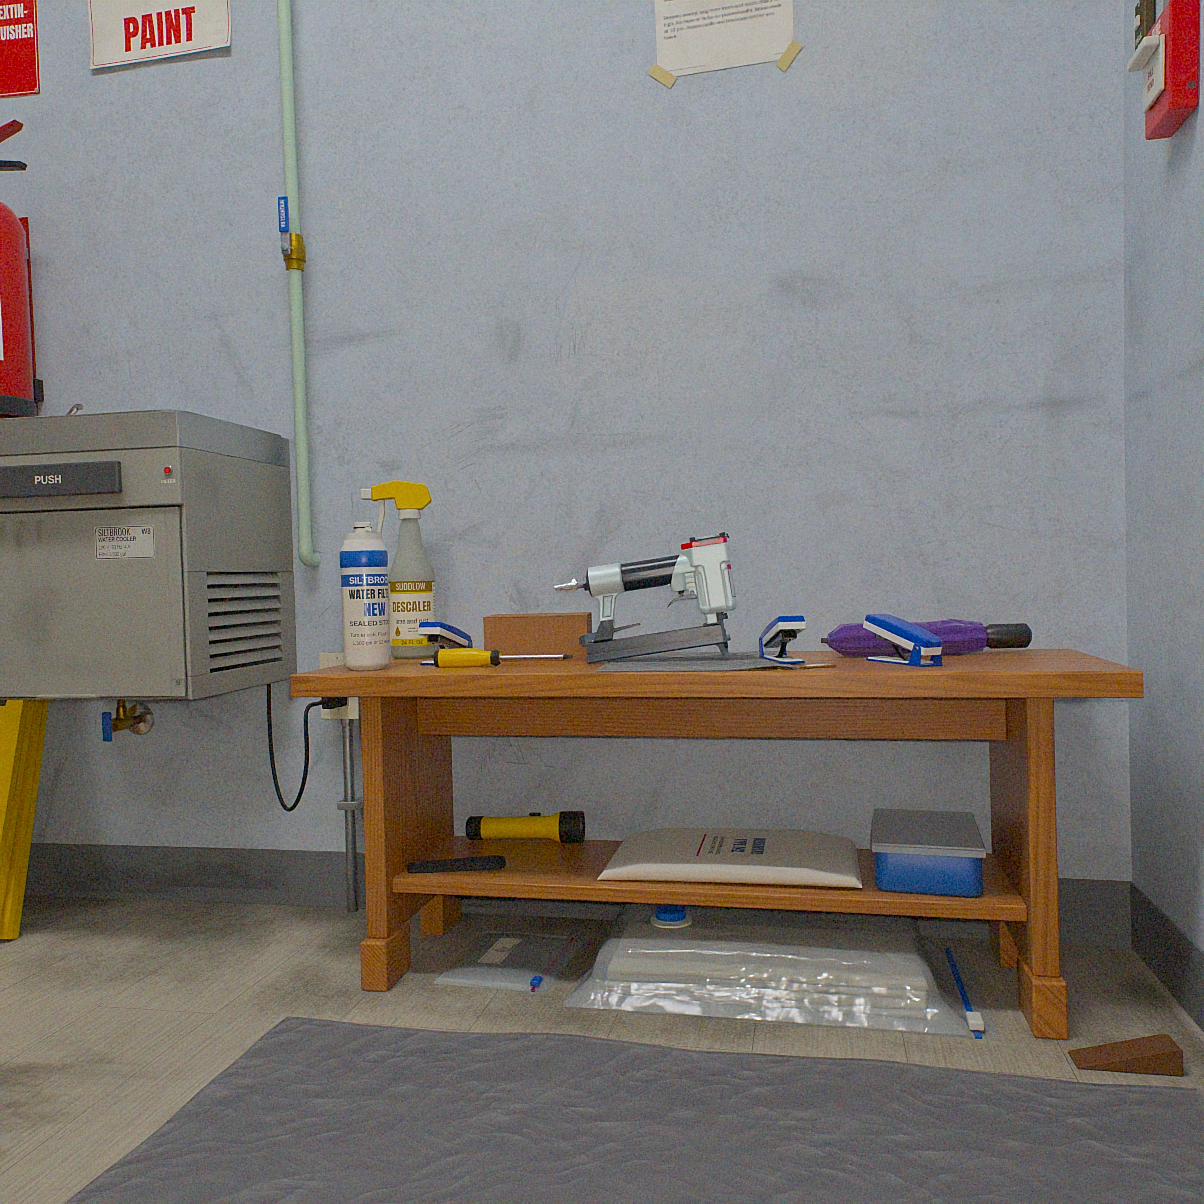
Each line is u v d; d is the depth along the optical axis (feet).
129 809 6.168
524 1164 3.241
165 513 4.891
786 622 4.490
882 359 5.163
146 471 4.883
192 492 4.943
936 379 5.111
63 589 5.022
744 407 5.317
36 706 5.860
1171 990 4.444
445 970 4.896
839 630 4.775
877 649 4.750
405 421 5.721
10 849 5.568
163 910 5.936
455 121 5.607
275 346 5.877
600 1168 3.215
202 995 4.697
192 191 5.959
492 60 5.553
